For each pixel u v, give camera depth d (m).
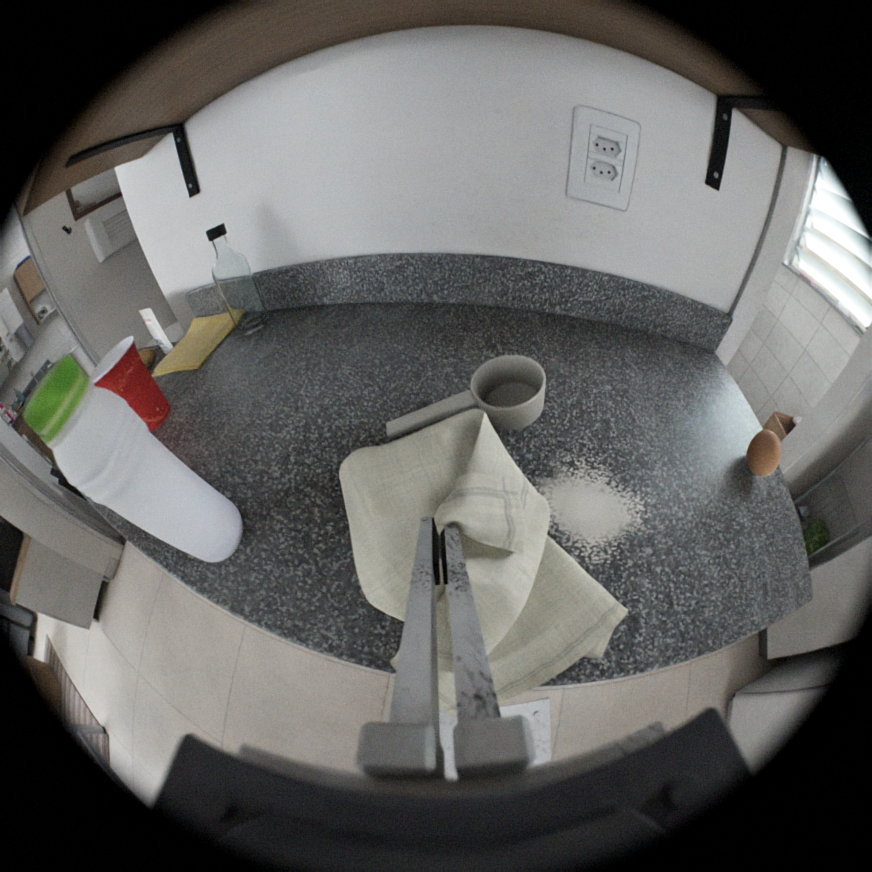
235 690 0.610
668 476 0.191
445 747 0.534
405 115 0.188
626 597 0.139
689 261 0.242
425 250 0.331
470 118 0.185
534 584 0.147
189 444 0.236
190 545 0.130
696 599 0.124
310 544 0.176
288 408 0.259
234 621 0.799
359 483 0.150
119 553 0.876
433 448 0.152
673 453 0.204
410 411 0.248
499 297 0.348
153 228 0.275
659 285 0.287
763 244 0.154
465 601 0.075
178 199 0.244
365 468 0.150
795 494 0.599
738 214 0.153
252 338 0.355
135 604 0.735
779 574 0.105
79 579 0.555
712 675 0.479
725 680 0.432
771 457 0.147
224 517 0.157
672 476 0.190
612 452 0.211
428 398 0.257
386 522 0.134
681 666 0.566
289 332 0.352
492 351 0.298
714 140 0.095
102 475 0.070
